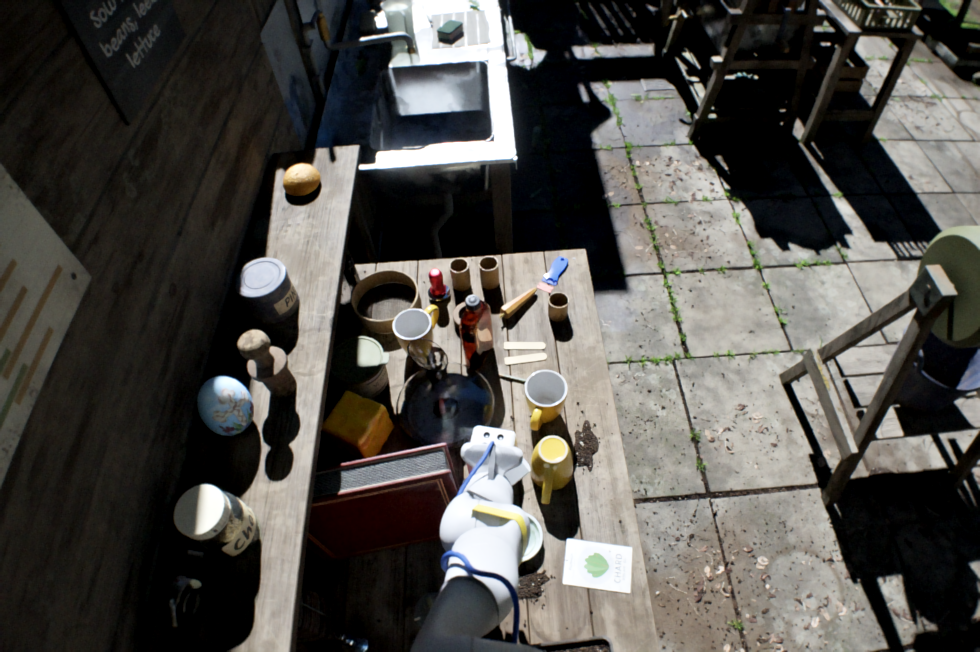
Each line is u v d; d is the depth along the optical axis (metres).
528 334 1.373
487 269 1.464
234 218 0.977
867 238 2.575
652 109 3.217
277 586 0.664
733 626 1.682
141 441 0.676
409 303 1.447
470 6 2.223
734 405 2.117
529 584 1.042
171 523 0.714
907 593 1.688
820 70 2.836
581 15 3.934
